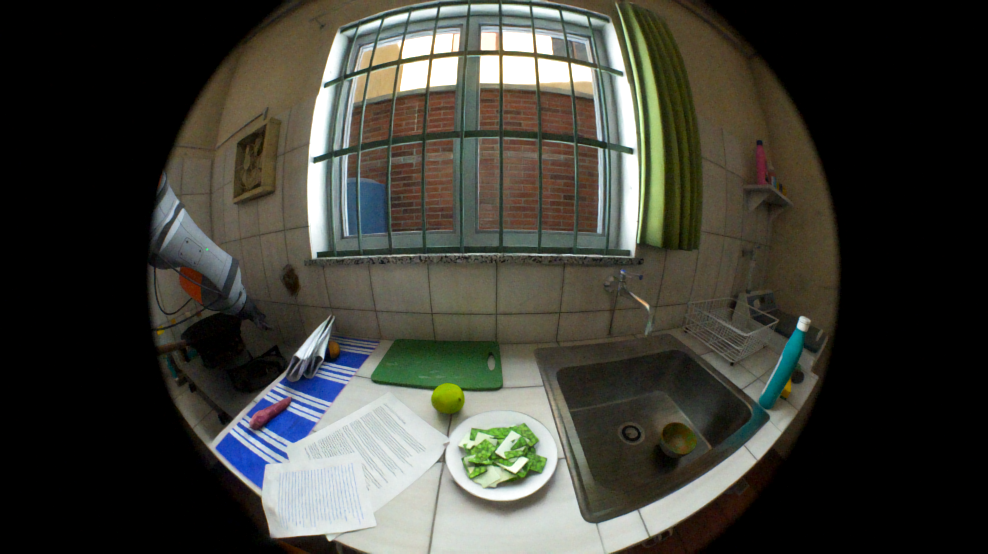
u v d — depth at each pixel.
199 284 0.164
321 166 0.575
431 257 0.583
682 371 0.505
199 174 0.352
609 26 0.404
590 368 0.542
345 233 0.703
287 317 0.649
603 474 0.339
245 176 0.457
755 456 0.115
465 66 0.463
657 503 0.147
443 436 0.310
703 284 0.642
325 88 0.459
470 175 0.644
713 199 0.552
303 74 0.401
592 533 0.136
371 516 0.151
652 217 0.520
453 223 0.696
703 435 0.334
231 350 0.427
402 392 0.432
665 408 0.492
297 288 0.616
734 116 0.441
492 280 0.621
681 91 0.376
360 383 0.438
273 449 0.185
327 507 0.137
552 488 0.222
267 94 0.394
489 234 0.694
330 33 0.352
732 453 0.156
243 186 0.488
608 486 0.304
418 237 0.691
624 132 0.564
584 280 0.626
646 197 0.532
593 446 0.428
